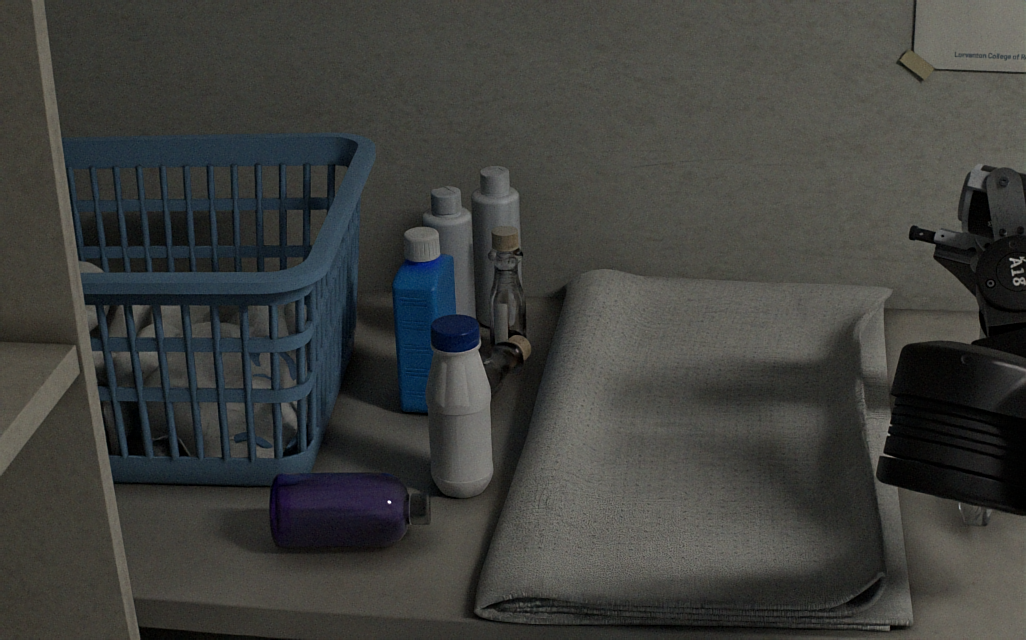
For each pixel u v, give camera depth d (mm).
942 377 981
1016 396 966
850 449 1444
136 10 1768
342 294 1603
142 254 1742
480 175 1724
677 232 1798
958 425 977
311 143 1688
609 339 1671
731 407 1570
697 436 1523
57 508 1180
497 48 1735
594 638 1303
